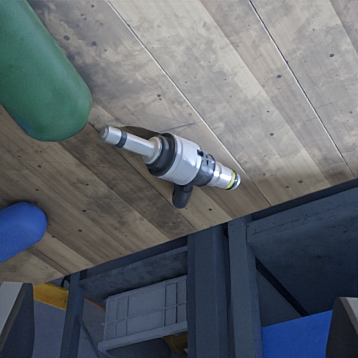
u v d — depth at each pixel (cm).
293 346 136.3
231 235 156.6
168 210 31.4
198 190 30.1
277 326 141.3
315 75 24.4
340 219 145.4
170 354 203.3
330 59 23.7
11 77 20.8
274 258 158.9
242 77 24.5
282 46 23.3
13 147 27.7
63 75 22.0
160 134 26.6
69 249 34.3
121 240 33.6
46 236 33.3
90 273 201.5
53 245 34.0
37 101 21.7
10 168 28.9
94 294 180.0
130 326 170.3
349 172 29.0
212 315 140.5
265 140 27.3
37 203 31.0
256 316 141.8
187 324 159.9
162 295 171.0
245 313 140.8
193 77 24.5
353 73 24.3
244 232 154.9
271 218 153.5
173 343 188.8
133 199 30.7
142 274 171.1
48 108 22.0
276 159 28.3
